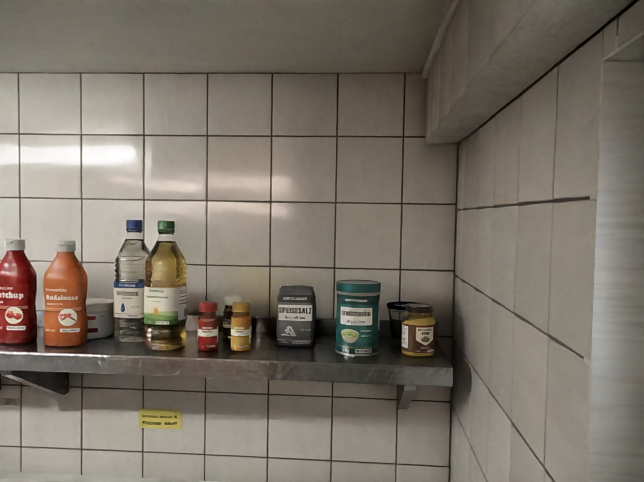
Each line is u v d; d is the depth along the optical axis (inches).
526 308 30.47
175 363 46.39
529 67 27.08
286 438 57.23
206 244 57.07
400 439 56.33
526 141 31.15
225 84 56.11
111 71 56.44
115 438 58.62
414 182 55.11
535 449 28.50
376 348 48.50
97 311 52.34
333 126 55.47
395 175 55.23
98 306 52.36
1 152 58.21
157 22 41.85
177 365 46.38
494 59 25.74
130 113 56.98
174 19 41.14
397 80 54.81
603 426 21.84
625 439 21.80
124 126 57.09
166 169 56.96
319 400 56.79
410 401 51.16
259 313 56.89
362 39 44.90
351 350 47.77
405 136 55.06
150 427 58.26
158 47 48.05
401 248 55.52
